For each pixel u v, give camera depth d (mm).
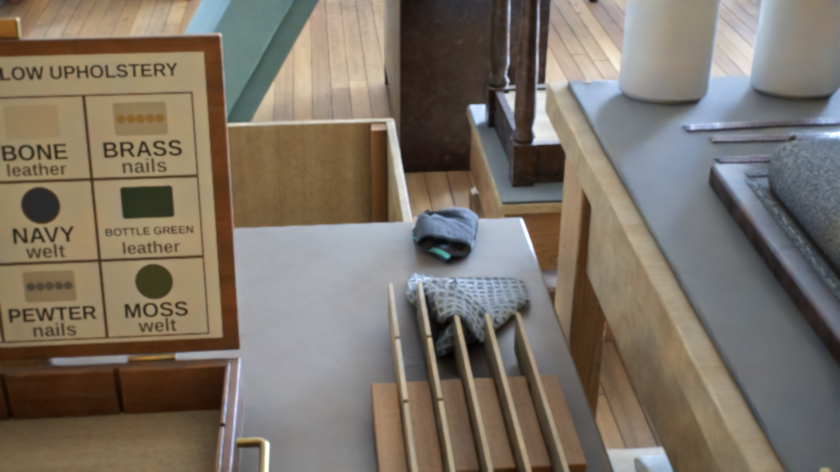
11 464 915
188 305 954
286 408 990
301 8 2774
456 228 1238
